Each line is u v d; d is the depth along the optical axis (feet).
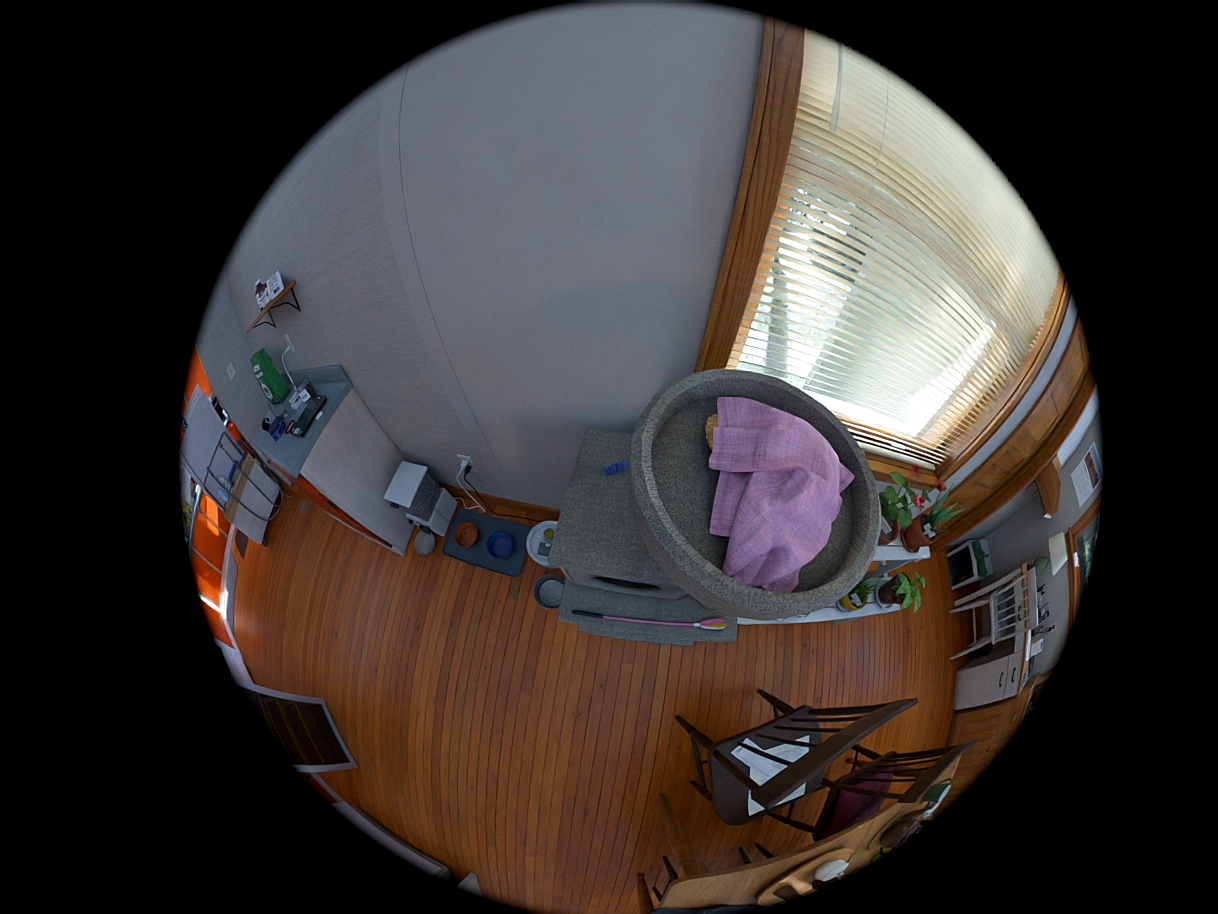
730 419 1.182
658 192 1.026
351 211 0.726
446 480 4.199
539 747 2.486
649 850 1.323
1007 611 1.975
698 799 2.066
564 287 1.546
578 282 1.515
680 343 1.805
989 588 2.554
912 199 0.599
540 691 3.019
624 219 1.172
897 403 1.906
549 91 0.476
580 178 0.972
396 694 2.372
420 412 2.749
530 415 2.596
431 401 2.569
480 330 1.835
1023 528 2.234
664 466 1.173
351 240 0.948
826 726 2.651
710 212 1.080
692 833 1.582
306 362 2.010
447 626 3.308
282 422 1.731
